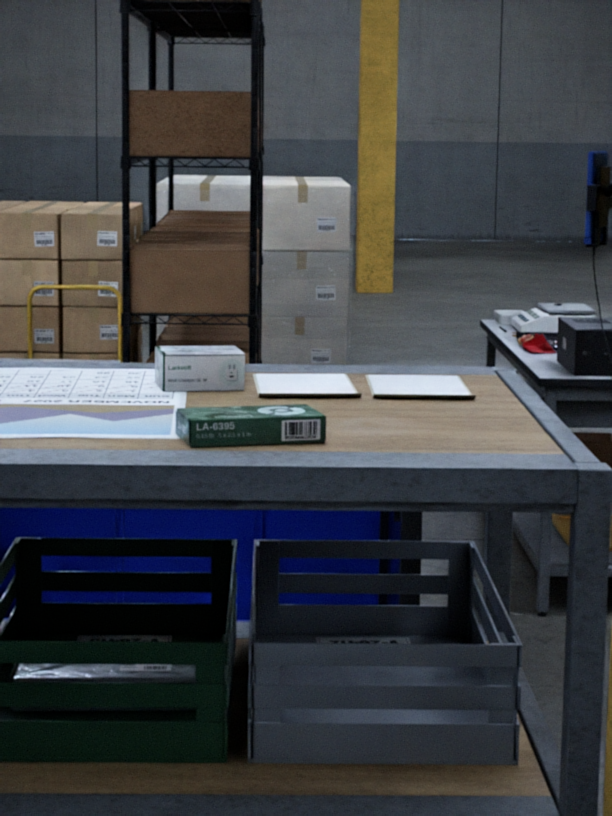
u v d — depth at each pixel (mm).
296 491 1432
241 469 1428
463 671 1883
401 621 2011
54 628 2004
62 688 1603
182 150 5571
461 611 2007
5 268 8643
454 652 1604
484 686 1611
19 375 1902
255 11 5464
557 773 1605
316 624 2009
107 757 1616
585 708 1469
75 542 1987
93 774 1587
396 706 1612
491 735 1619
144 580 1996
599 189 3869
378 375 1934
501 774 1601
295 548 1993
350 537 4947
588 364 6138
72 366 1980
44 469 1425
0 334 8702
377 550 1996
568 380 6089
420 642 1986
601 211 3904
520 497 1437
